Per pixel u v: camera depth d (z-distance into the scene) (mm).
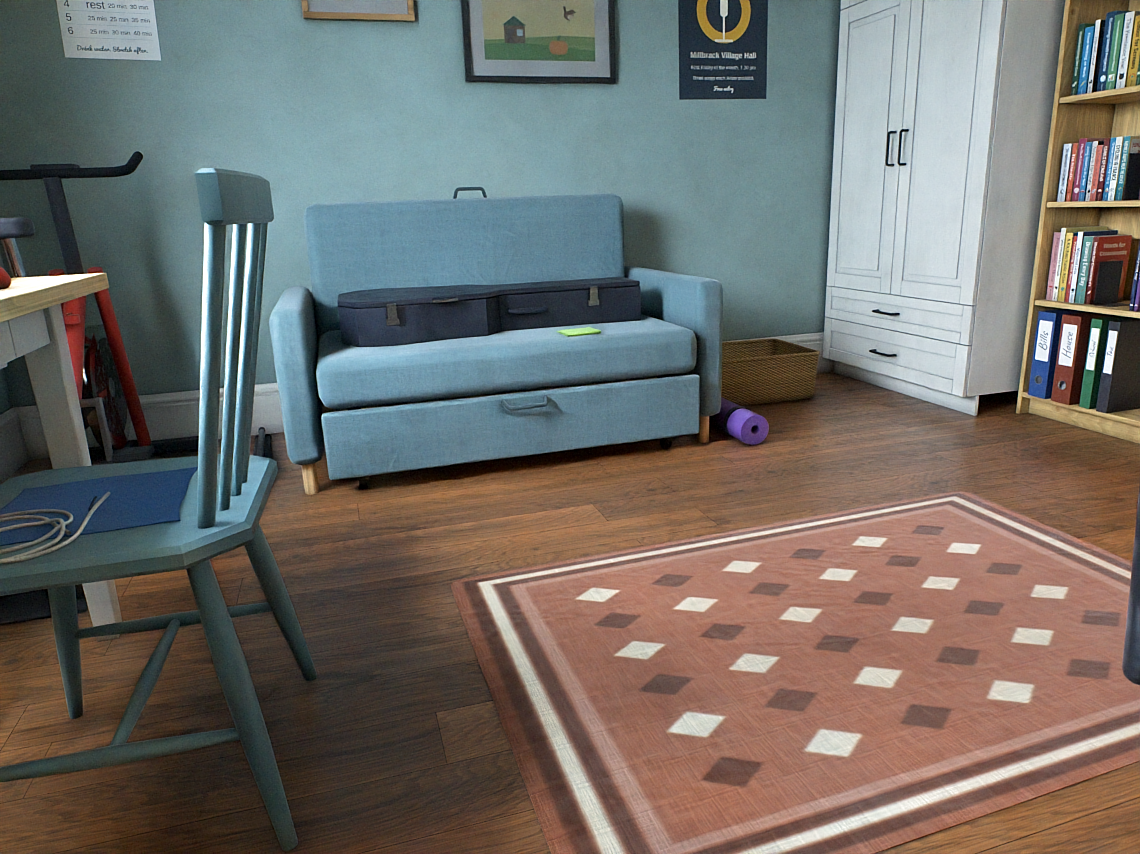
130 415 2686
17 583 867
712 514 2106
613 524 2065
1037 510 2049
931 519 2007
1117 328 2531
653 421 2568
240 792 1142
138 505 1048
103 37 2593
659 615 1588
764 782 1118
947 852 990
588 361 2446
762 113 3364
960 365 2902
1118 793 1074
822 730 1224
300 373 2233
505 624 1575
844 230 3473
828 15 3340
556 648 1482
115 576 897
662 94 3212
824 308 3706
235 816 1095
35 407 2804
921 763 1143
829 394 3353
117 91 2645
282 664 1469
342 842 1044
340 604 1690
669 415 2580
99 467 1221
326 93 2839
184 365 2929
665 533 1996
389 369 2267
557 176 3169
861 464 2457
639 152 3245
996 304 2848
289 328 2193
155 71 2663
